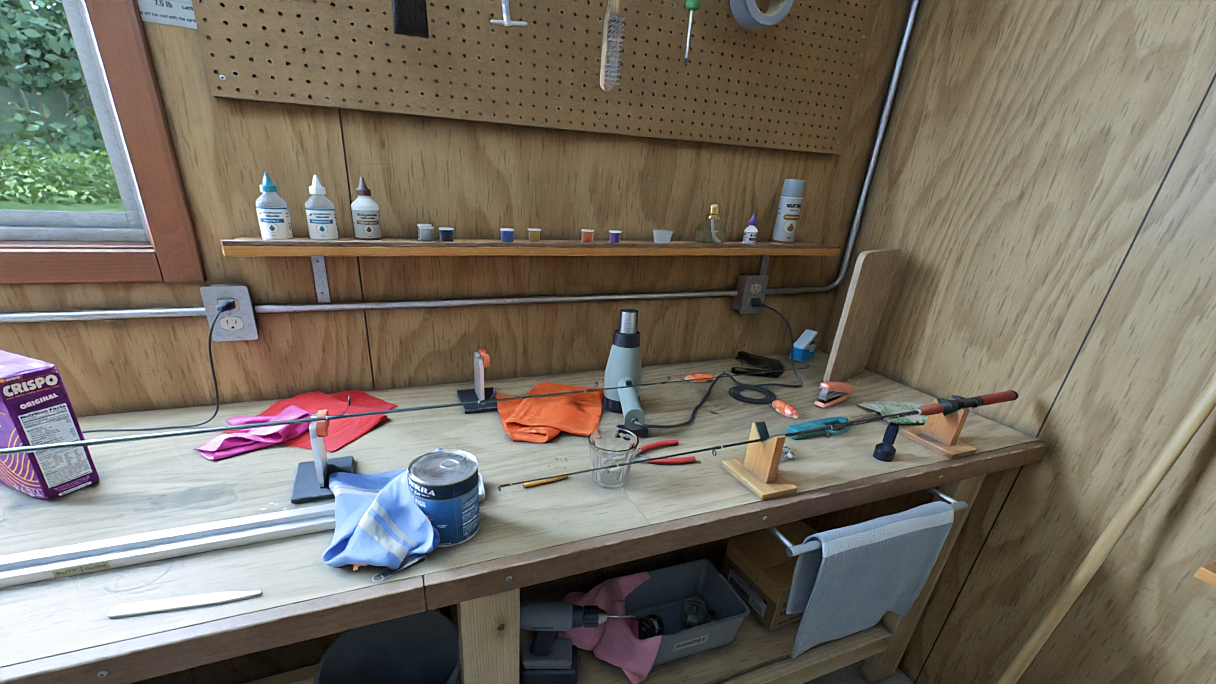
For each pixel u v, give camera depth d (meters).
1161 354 0.910
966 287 1.201
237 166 0.890
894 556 0.880
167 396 0.996
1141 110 0.902
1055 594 1.098
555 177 1.097
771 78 1.159
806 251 1.267
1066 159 1.005
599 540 0.705
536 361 1.262
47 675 0.488
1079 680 1.074
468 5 0.897
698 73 1.093
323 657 1.034
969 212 1.178
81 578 0.594
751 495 0.828
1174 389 0.900
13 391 0.661
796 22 1.127
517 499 0.783
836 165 1.352
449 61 0.920
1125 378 0.958
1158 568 0.943
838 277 1.498
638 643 1.107
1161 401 0.916
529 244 1.004
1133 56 0.904
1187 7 0.840
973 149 1.157
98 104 0.858
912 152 1.286
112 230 0.910
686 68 1.080
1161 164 0.886
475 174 1.037
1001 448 1.037
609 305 1.273
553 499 0.788
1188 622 0.913
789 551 0.791
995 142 1.115
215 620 0.551
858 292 1.220
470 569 0.640
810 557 0.855
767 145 1.224
